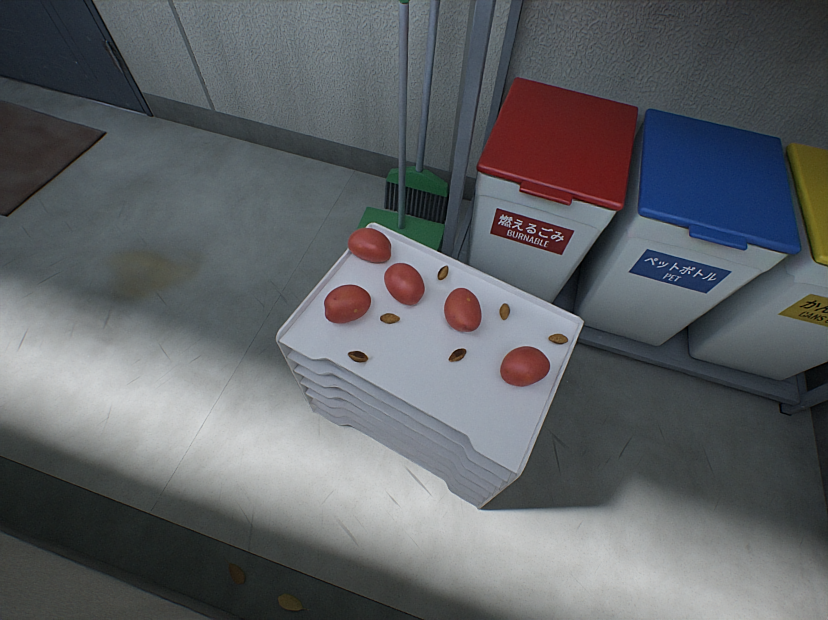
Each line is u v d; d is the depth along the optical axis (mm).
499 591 910
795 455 1093
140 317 1199
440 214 1407
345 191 1490
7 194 1394
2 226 1336
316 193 1478
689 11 894
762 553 973
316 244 1364
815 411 1143
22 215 1363
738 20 882
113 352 1141
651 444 1089
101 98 1640
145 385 1100
